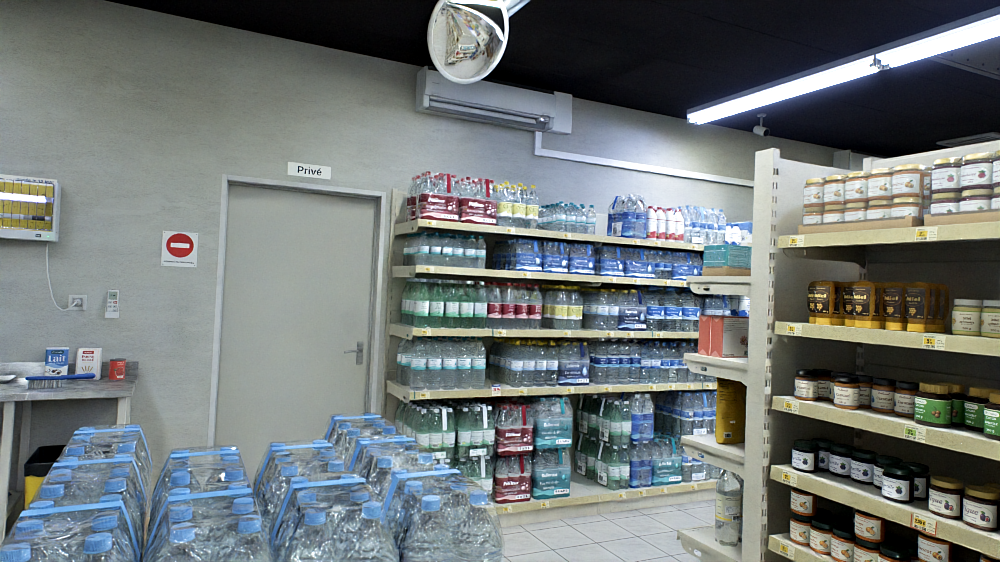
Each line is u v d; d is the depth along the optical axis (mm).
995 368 2117
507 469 4144
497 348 4488
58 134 3561
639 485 4588
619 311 4619
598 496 4393
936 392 1925
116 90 3678
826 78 4064
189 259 3834
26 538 894
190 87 3839
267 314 4128
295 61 4098
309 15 3697
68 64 3582
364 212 4399
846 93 4663
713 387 4928
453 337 4272
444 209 4004
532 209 4280
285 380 4177
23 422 3455
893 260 2430
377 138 4328
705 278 2629
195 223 3850
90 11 3626
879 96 4705
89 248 3622
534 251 4280
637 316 4662
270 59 4033
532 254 4275
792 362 2479
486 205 4141
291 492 1138
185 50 3828
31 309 3510
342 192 4253
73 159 3590
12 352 3476
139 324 3726
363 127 4287
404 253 4278
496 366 4479
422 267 3909
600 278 4477
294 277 4200
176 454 1324
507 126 4723
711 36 3738
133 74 3714
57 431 3562
